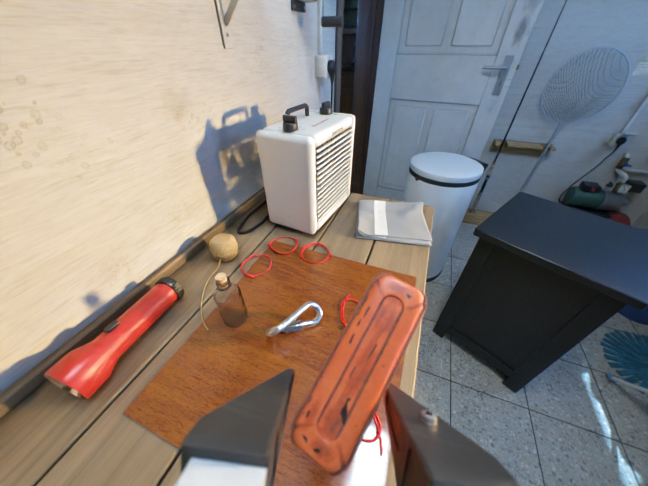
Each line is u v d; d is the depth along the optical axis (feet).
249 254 1.792
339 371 0.374
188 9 1.377
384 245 1.849
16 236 0.969
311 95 2.957
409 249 1.812
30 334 1.078
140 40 1.200
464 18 4.429
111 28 1.088
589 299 2.452
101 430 0.981
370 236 1.892
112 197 1.248
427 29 4.718
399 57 5.132
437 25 4.628
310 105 2.993
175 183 1.557
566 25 4.386
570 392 3.546
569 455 3.012
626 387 3.592
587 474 2.880
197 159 1.667
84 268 1.208
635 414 3.335
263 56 2.027
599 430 3.202
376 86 5.607
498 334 3.378
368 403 0.356
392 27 4.909
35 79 0.919
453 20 4.516
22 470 0.892
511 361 3.400
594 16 4.220
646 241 2.692
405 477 0.295
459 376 3.723
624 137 4.848
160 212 1.509
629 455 3.009
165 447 0.939
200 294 1.504
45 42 0.920
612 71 4.502
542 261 2.513
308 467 0.889
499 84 4.748
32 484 0.867
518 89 5.098
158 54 1.289
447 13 4.484
